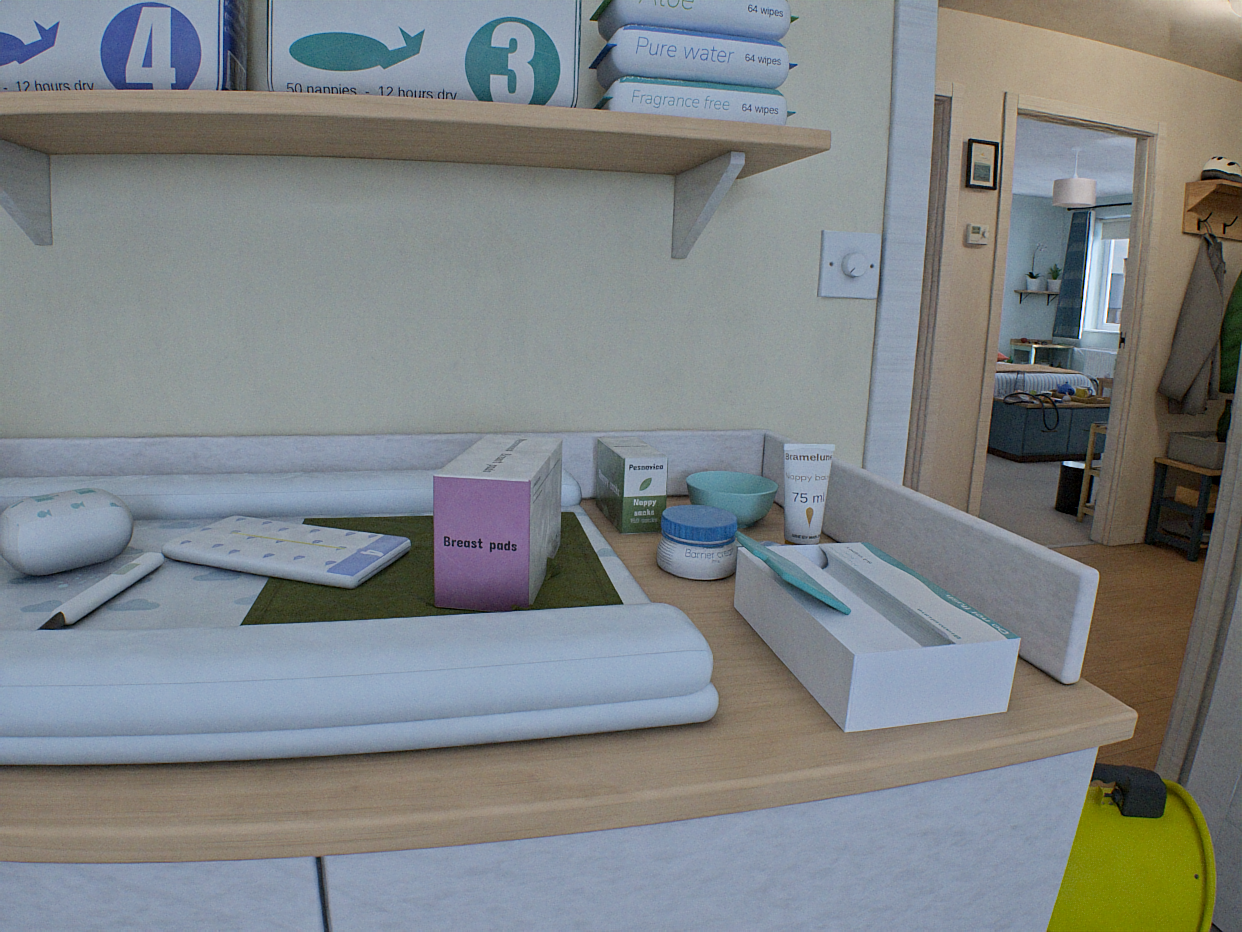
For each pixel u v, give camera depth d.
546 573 0.598
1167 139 3.179
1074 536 3.655
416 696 0.398
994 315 3.126
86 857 0.327
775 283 0.961
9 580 0.545
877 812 0.429
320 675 0.392
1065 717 0.445
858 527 0.740
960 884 0.457
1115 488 3.458
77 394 0.820
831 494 0.790
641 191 0.906
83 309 0.805
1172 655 2.349
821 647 0.466
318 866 0.372
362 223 0.850
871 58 0.933
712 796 0.388
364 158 0.835
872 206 0.969
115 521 0.581
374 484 0.763
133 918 0.350
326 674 0.393
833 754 0.414
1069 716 0.446
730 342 0.963
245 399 0.859
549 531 0.604
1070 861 0.999
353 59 0.658
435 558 0.528
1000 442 5.530
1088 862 0.992
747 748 0.420
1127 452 3.416
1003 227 3.061
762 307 0.963
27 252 0.782
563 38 0.688
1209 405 3.503
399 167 0.847
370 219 0.851
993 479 4.846
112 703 0.366
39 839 0.321
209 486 0.732
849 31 0.921
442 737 0.404
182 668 0.382
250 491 0.735
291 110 0.616
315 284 0.852
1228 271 3.386
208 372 0.845
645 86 0.718
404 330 0.880
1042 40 2.964
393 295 0.871
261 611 0.519
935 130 3.018
